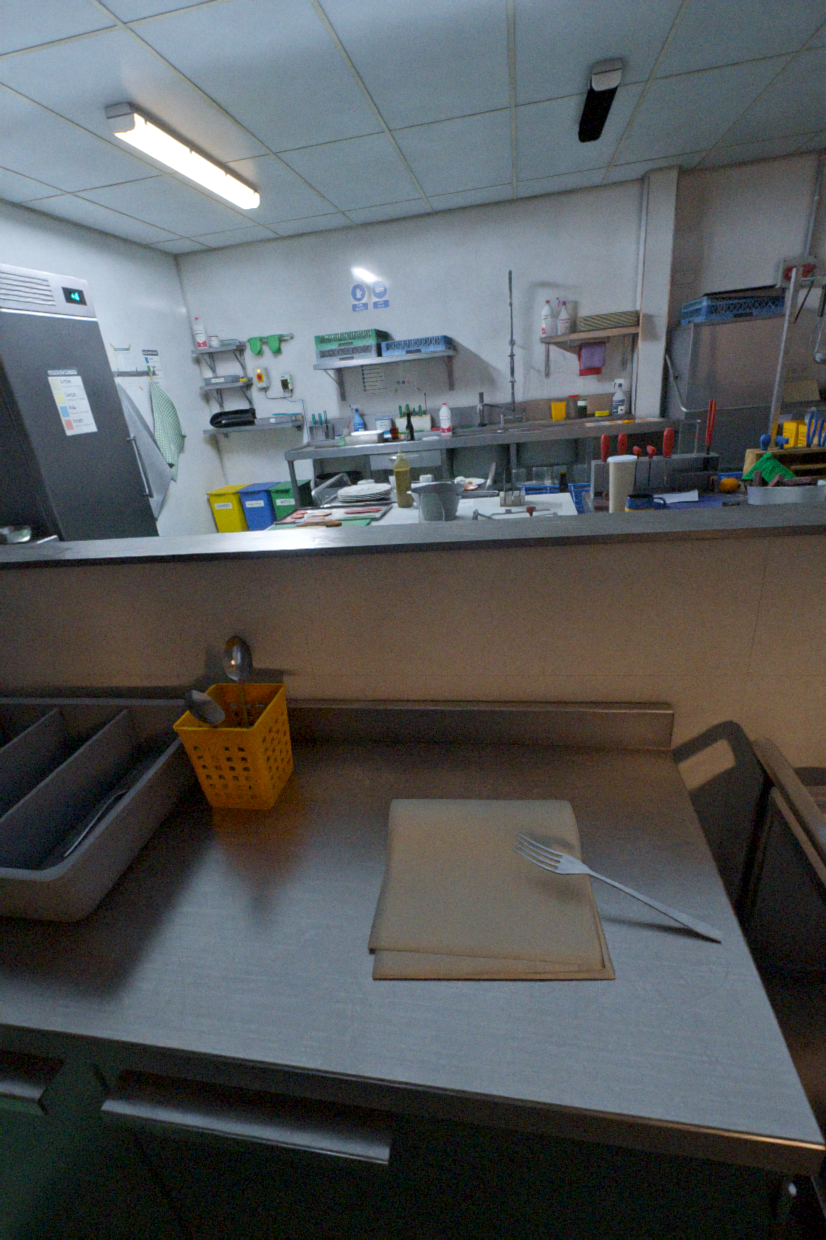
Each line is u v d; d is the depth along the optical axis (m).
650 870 0.590
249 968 0.533
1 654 0.940
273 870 0.639
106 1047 0.487
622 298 4.331
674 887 0.568
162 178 3.098
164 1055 0.475
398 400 4.923
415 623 0.783
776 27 2.238
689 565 0.686
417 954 0.525
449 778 0.754
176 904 0.609
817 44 2.403
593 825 0.654
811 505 0.712
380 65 2.211
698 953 0.504
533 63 2.315
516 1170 0.474
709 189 3.974
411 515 2.207
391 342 4.280
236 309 4.840
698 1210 0.452
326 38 2.003
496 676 0.796
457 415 4.868
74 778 0.732
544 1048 0.446
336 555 0.761
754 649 0.716
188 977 0.530
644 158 3.590
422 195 3.847
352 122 2.670
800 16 2.178
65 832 0.716
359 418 4.931
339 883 0.613
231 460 5.413
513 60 2.269
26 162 2.729
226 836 0.695
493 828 0.631
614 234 4.174
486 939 0.531
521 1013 0.472
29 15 1.732
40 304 2.544
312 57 2.110
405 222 4.367
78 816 0.737
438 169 3.402
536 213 4.202
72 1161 0.631
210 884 0.629
